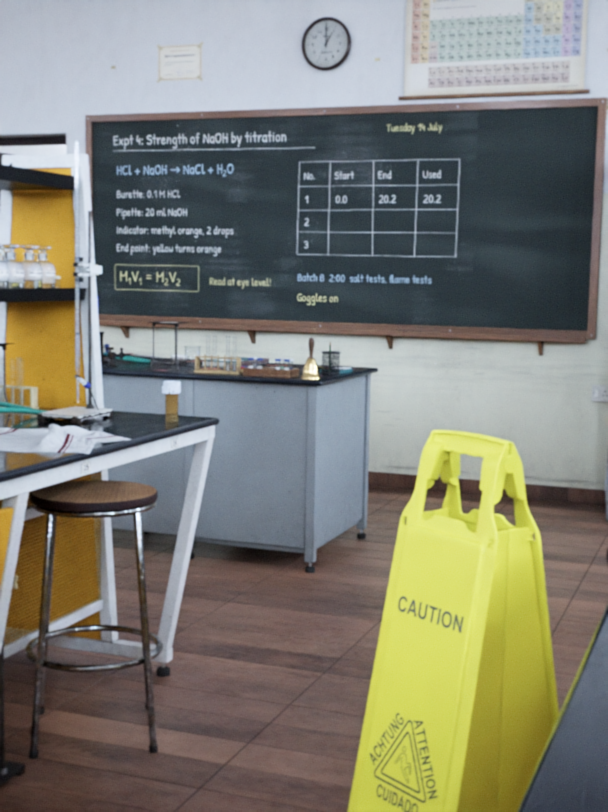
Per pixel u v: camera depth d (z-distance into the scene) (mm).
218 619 4216
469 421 6715
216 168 7099
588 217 6357
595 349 6426
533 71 6380
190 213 7189
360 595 4572
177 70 7138
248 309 7117
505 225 6519
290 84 6893
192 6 7063
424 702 2065
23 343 3675
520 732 2104
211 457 5007
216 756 3024
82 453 2776
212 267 7173
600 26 6251
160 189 7245
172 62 7144
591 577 4915
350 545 5409
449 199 6615
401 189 6707
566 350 6482
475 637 2001
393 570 2182
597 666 1310
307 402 4821
